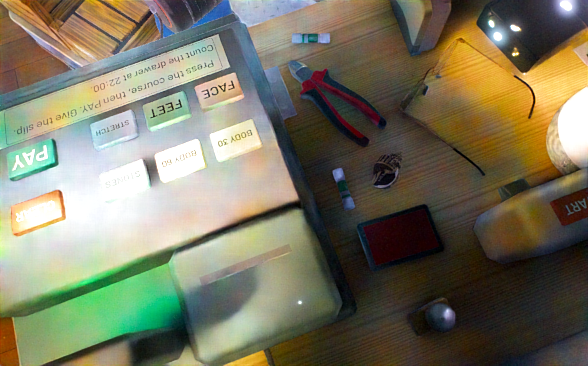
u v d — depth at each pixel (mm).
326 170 544
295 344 489
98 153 433
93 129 438
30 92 498
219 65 460
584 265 492
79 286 385
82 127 448
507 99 555
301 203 402
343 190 522
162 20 875
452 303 490
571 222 370
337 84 561
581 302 481
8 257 399
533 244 383
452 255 505
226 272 351
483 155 536
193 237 387
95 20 1093
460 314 486
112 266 384
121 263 384
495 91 559
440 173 533
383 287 500
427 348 478
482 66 570
